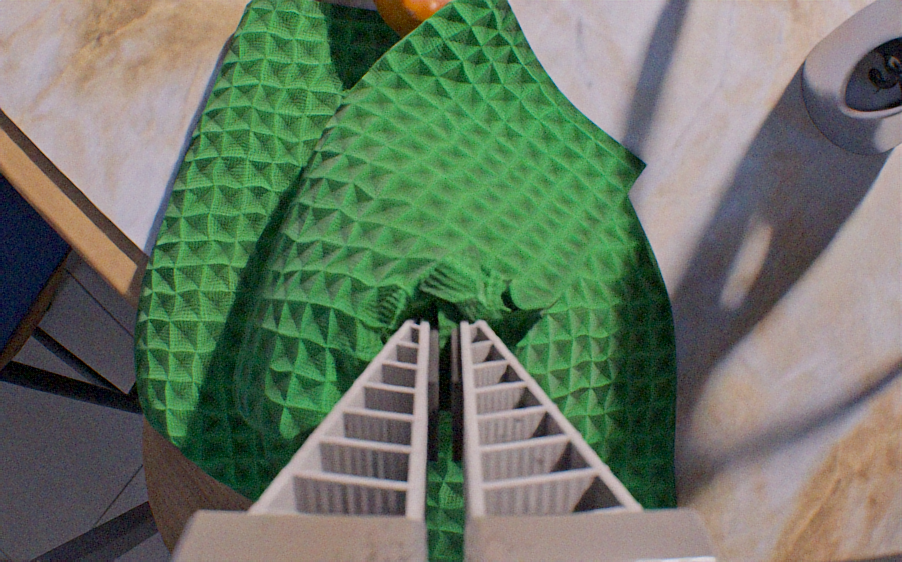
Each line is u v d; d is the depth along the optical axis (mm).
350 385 162
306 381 162
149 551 1114
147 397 206
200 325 206
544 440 109
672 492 210
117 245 227
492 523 84
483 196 187
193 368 205
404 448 107
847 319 220
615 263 204
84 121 227
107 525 599
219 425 205
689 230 223
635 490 206
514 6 229
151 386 205
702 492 216
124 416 1133
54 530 1117
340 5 223
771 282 221
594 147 219
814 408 218
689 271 222
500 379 138
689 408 218
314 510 102
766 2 229
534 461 110
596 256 201
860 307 221
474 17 198
